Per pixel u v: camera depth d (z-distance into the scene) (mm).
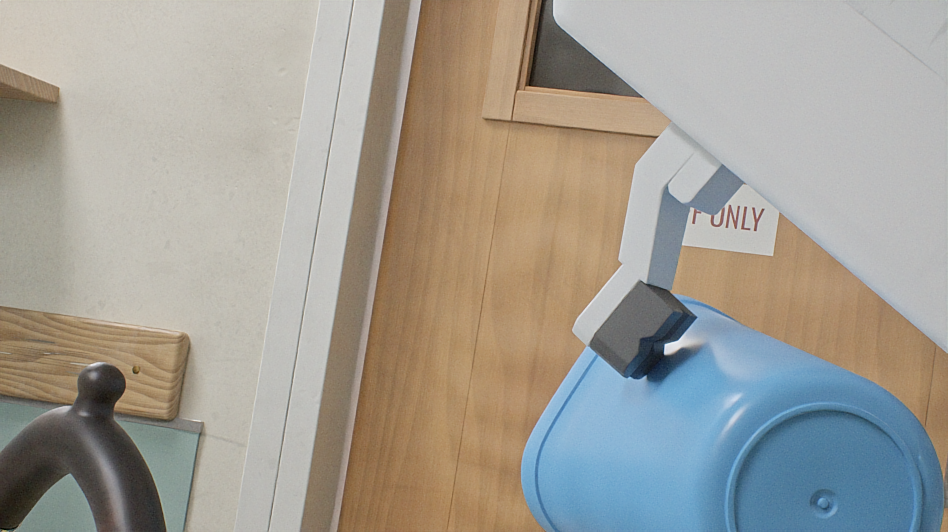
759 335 464
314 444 3027
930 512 426
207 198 3126
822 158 435
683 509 422
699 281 2999
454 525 3056
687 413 436
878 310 2927
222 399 3084
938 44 432
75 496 3122
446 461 3070
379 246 3165
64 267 3176
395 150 3179
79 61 3208
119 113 3180
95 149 3184
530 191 3081
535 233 3072
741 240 2988
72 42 3215
